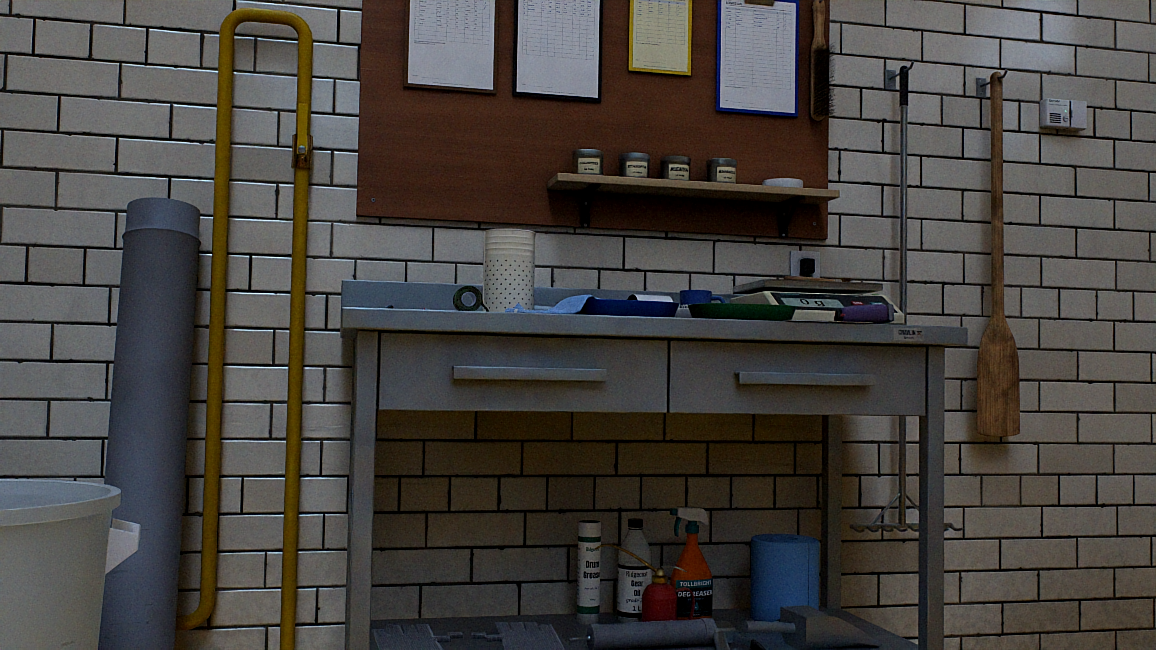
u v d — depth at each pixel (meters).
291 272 2.547
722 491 2.820
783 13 2.880
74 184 2.497
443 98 2.678
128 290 2.345
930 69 3.005
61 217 2.488
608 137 2.769
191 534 2.523
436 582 2.645
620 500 2.757
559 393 2.132
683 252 2.822
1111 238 3.114
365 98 2.635
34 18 2.492
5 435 2.443
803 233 2.879
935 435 2.308
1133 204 3.136
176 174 2.548
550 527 2.714
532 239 2.239
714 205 2.826
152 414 2.278
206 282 2.553
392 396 2.059
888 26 2.982
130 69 2.535
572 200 2.741
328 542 2.592
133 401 2.277
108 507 1.699
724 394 2.209
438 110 2.674
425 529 2.645
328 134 2.631
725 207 2.833
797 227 2.876
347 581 2.489
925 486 2.310
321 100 2.630
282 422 2.579
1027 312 3.043
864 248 2.938
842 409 2.266
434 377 2.078
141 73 2.540
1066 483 3.049
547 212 2.725
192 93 2.563
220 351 2.496
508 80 2.717
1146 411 3.117
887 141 2.967
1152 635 3.092
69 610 1.632
